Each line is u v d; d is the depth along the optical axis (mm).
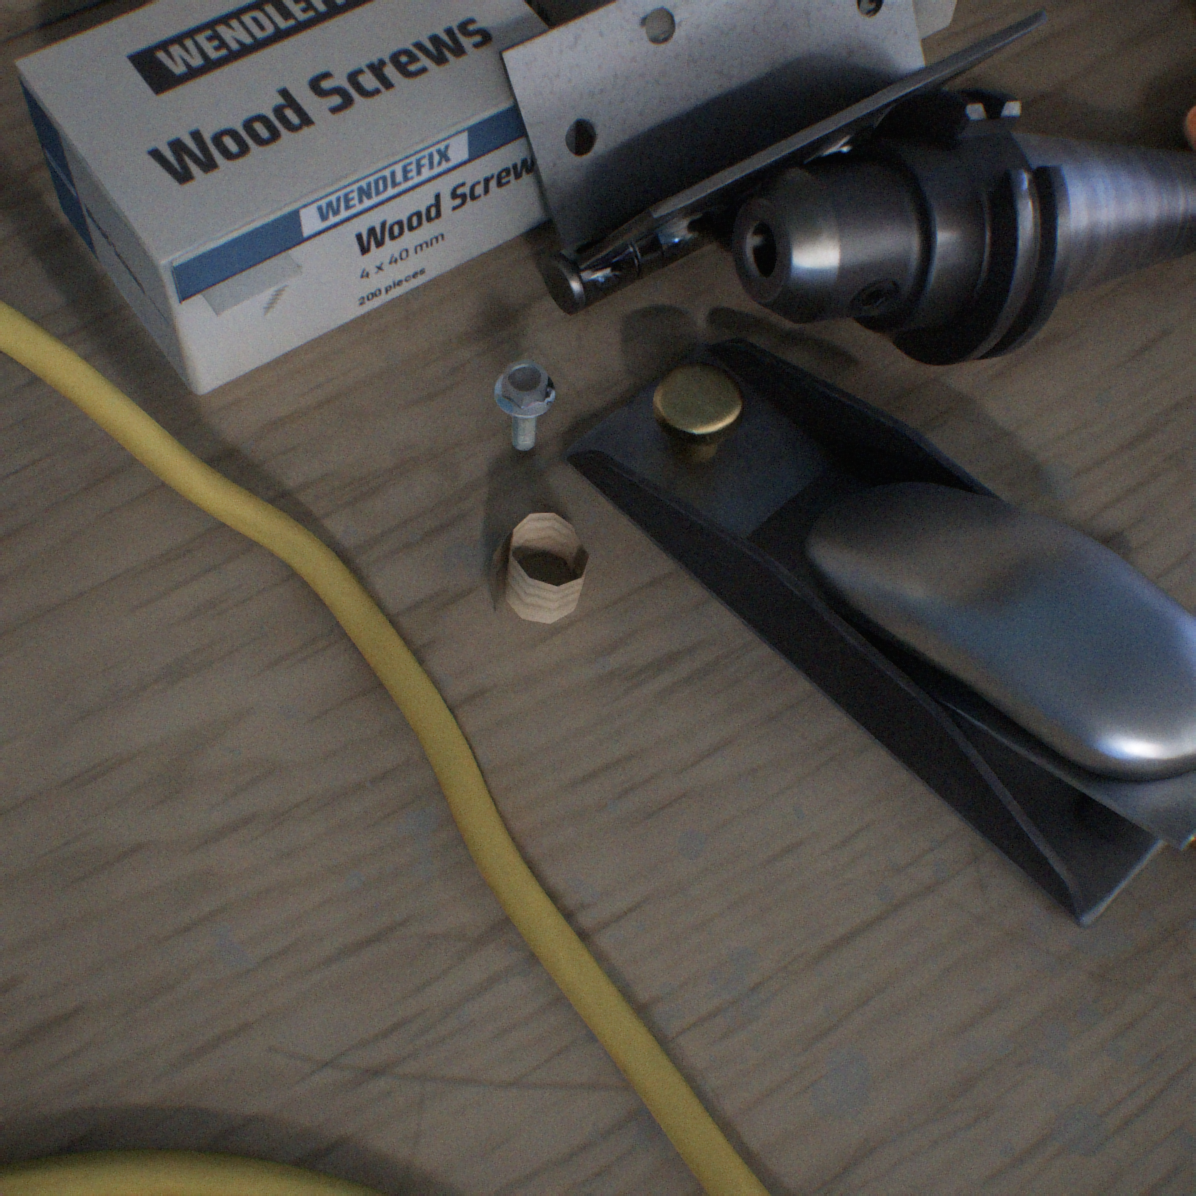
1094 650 327
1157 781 328
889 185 382
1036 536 345
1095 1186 331
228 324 399
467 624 386
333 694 376
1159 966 353
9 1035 337
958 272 386
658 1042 342
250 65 400
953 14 490
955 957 353
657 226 396
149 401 413
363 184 388
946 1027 345
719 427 388
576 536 385
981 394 424
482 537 398
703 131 419
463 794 357
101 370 417
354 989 344
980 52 392
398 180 395
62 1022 339
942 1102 338
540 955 343
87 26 474
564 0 435
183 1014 341
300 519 398
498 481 406
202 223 376
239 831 360
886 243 379
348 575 382
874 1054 342
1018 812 348
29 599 385
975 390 424
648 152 413
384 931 351
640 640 386
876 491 377
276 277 386
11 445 405
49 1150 327
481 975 347
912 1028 345
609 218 413
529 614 385
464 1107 334
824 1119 335
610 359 425
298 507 400
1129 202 409
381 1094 334
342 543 396
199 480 383
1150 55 485
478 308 431
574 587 378
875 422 387
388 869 357
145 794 363
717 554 376
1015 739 341
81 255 434
